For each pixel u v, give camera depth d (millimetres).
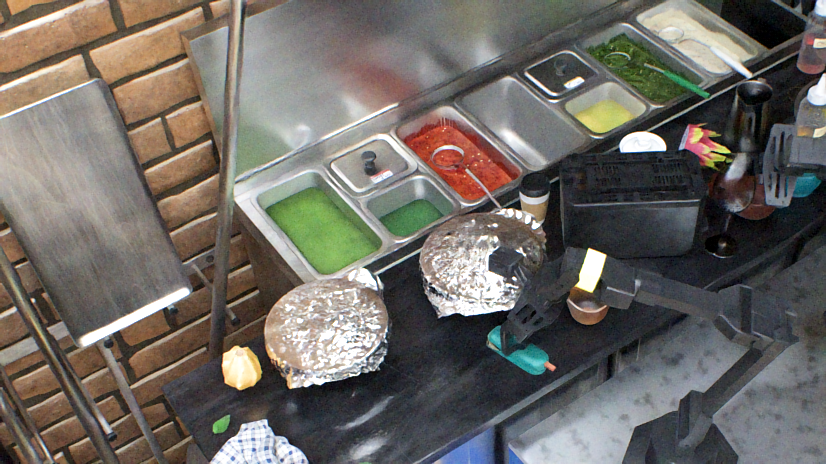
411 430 1883
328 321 1921
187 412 1919
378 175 2247
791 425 2012
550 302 1630
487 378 1951
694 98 2409
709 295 1612
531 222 2090
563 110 2370
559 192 2259
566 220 2038
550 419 2034
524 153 2508
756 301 1620
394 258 2130
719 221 2193
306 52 2115
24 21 1771
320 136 2267
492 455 2056
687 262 2122
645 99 2387
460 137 2389
